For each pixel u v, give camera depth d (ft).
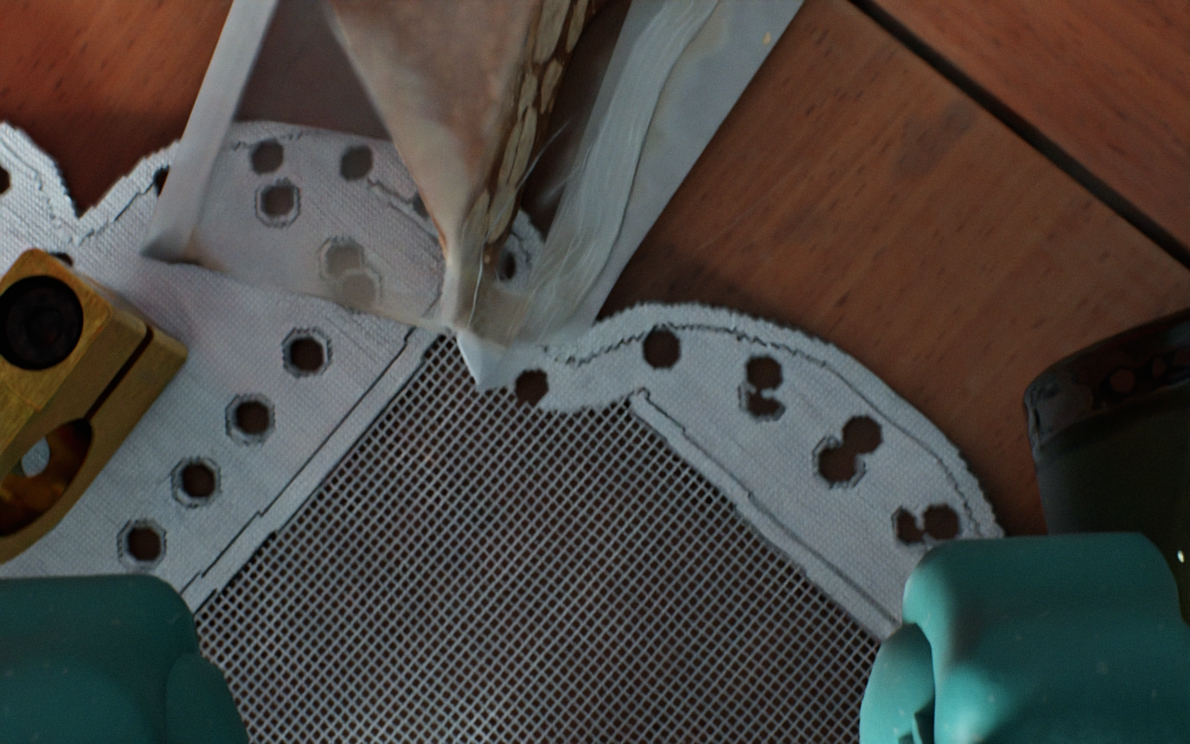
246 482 1.009
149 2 1.060
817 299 0.992
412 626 0.996
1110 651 0.379
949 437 0.975
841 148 1.001
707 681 0.974
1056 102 0.988
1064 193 0.983
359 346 1.009
